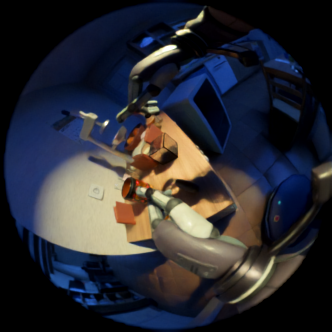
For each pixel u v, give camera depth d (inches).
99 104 38.94
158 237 3.10
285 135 19.51
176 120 36.47
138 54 34.80
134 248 13.79
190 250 2.21
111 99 56.81
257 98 34.09
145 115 6.47
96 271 46.97
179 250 2.40
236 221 27.37
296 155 13.97
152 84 3.86
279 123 22.33
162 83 3.85
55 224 5.28
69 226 7.44
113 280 38.69
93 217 12.41
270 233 11.19
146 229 11.87
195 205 8.89
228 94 54.04
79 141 18.59
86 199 13.42
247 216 25.09
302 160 10.79
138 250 13.97
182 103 24.98
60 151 12.33
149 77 3.59
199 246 2.20
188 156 12.27
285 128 19.36
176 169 12.83
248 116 38.04
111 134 33.11
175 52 2.55
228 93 54.33
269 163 25.08
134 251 13.24
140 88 4.14
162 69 3.24
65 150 13.75
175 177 12.37
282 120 20.62
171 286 23.82
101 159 22.65
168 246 2.70
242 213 27.14
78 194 12.48
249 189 28.94
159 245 3.06
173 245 2.58
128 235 14.11
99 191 16.73
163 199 4.38
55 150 11.06
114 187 20.99
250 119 36.77
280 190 14.05
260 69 28.81
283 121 20.13
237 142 39.90
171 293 19.78
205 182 9.21
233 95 50.06
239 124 41.55
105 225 13.25
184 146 13.56
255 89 35.42
